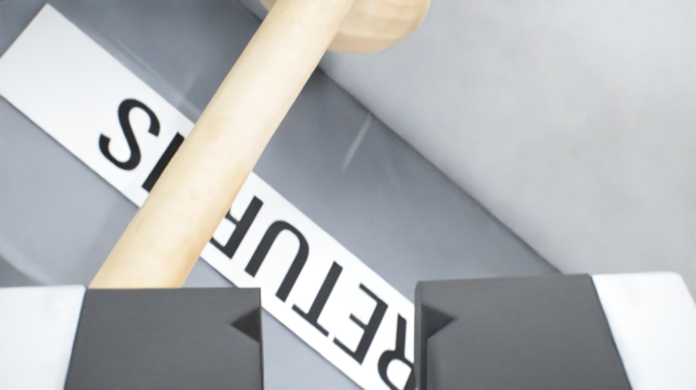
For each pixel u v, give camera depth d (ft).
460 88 0.781
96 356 0.322
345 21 0.668
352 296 0.714
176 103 0.717
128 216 0.669
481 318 0.335
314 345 0.688
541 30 0.750
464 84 0.779
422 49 0.775
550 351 0.322
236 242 0.693
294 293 0.696
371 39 0.669
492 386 0.311
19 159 0.653
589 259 0.813
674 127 0.757
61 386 0.312
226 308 0.340
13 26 0.687
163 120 0.705
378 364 0.702
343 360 0.692
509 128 0.785
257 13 0.793
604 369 0.316
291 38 0.616
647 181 0.777
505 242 0.791
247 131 0.583
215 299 0.344
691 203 0.777
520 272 0.786
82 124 0.679
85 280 0.641
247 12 0.779
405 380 0.706
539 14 0.746
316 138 0.755
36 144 0.662
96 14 0.717
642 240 0.797
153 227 0.544
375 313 0.717
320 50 0.627
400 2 0.655
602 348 0.323
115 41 0.715
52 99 0.676
